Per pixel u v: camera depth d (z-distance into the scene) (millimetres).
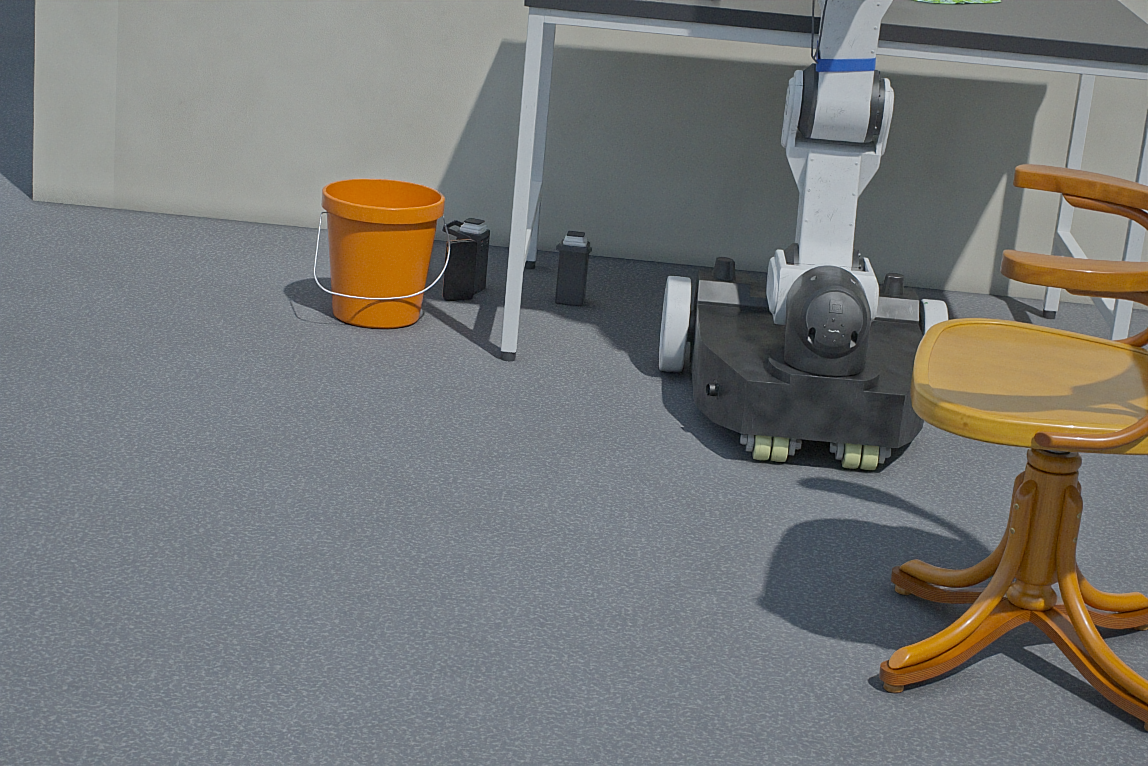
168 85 5514
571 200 5554
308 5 5437
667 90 5458
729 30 4494
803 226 4410
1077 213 5503
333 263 4850
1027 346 3525
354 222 4764
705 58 5430
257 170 5569
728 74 5439
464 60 5460
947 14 4657
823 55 4325
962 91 5425
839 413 4204
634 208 5552
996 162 5474
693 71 5441
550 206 5561
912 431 4327
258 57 5482
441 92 5487
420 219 4773
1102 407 3263
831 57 4325
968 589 3619
